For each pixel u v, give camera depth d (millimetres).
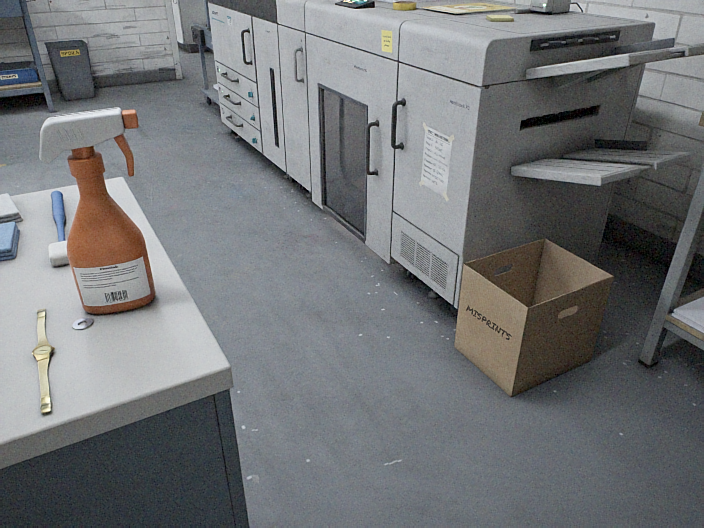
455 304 2045
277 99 3027
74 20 4973
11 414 518
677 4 2173
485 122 1712
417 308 2202
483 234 1933
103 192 600
